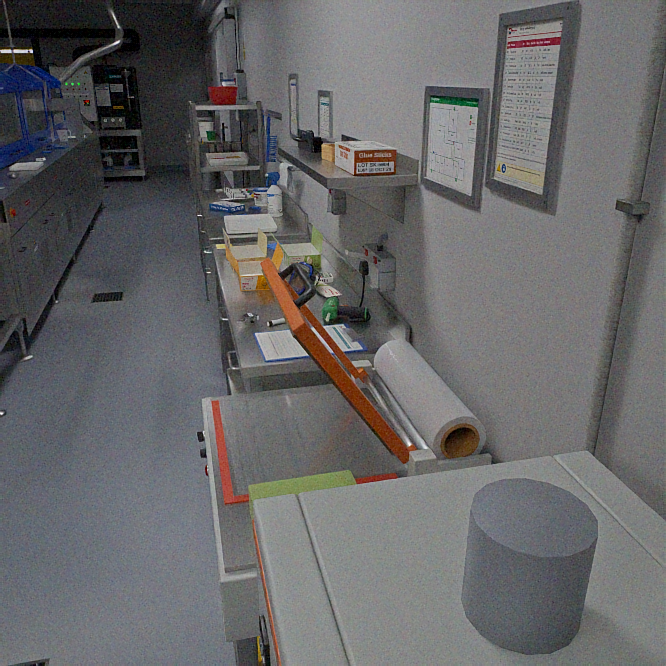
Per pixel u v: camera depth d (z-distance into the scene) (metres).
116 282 5.499
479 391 1.482
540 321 1.195
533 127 1.150
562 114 1.060
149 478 2.819
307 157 2.103
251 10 4.723
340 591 0.676
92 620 2.081
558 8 1.031
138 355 4.061
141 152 10.583
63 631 2.039
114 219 7.918
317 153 2.210
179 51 11.289
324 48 2.638
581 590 0.588
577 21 1.004
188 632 2.036
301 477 1.270
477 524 0.596
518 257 1.252
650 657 0.596
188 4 11.046
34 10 10.550
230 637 1.160
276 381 1.929
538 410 1.231
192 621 2.077
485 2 1.286
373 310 2.191
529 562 0.561
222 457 1.440
